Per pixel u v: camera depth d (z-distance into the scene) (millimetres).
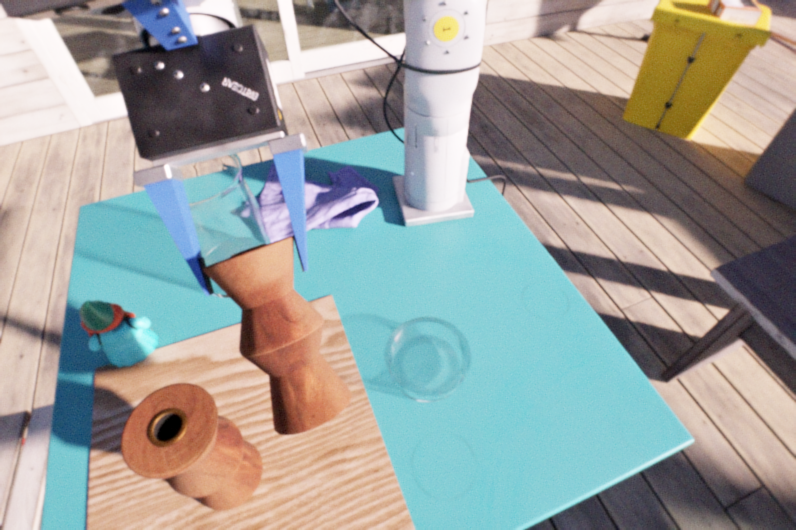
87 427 488
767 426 1199
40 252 1652
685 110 1991
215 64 312
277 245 333
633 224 1713
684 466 1131
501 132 2131
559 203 1795
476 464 461
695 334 1389
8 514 662
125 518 426
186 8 298
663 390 1270
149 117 310
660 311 1449
